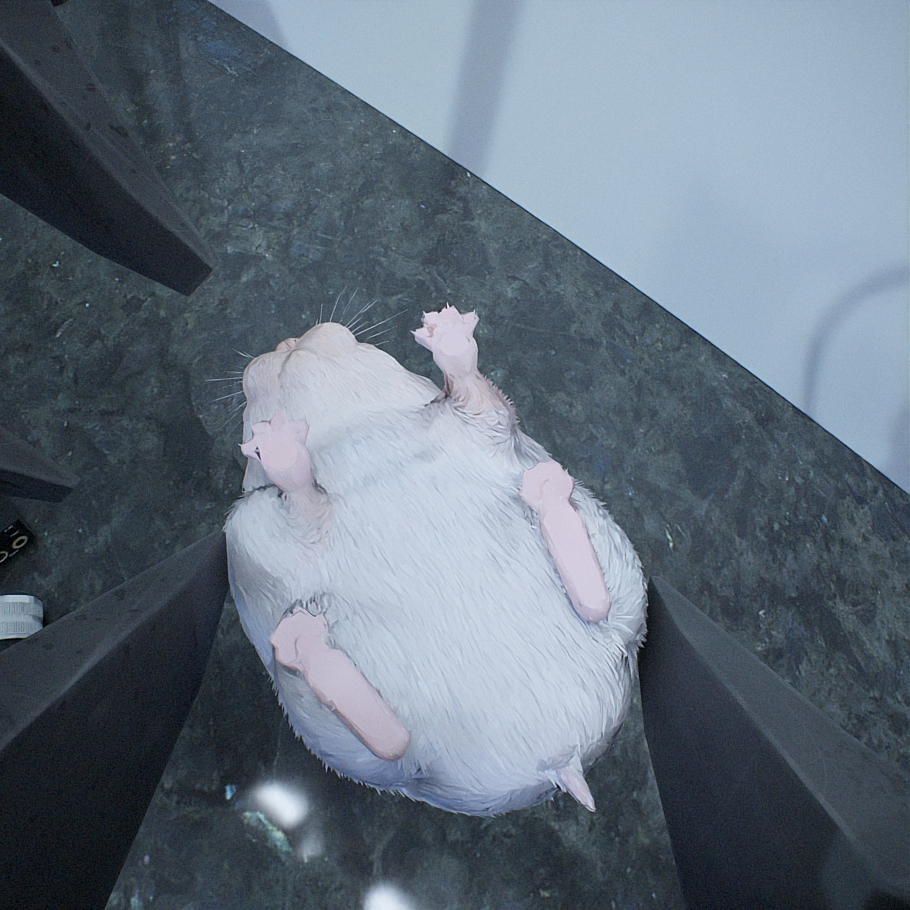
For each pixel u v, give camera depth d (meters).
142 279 0.463
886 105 0.334
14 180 0.103
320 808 0.340
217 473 0.411
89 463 0.401
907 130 0.335
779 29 0.343
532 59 0.449
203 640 0.098
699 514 0.446
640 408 0.475
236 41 0.589
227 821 0.330
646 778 0.369
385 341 0.469
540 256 0.523
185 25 0.591
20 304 0.441
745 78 0.371
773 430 0.485
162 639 0.085
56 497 0.090
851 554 0.450
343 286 0.484
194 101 0.547
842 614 0.429
